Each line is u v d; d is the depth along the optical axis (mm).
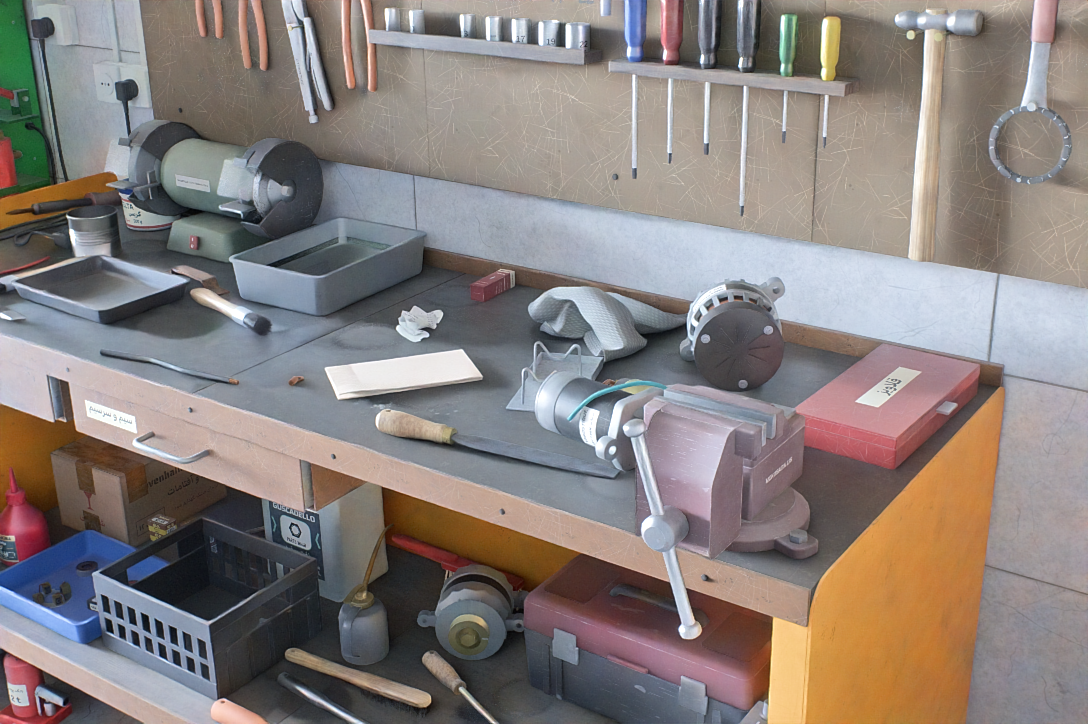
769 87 1770
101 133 2734
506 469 1584
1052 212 1658
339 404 1766
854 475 1556
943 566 1709
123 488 2549
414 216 2316
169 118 2544
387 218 2353
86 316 2071
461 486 1560
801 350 1917
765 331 1739
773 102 1825
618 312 1906
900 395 1662
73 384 1979
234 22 2365
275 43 2324
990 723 1978
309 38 2247
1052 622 1871
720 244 1985
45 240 2477
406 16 2141
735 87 1850
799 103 1804
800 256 1916
